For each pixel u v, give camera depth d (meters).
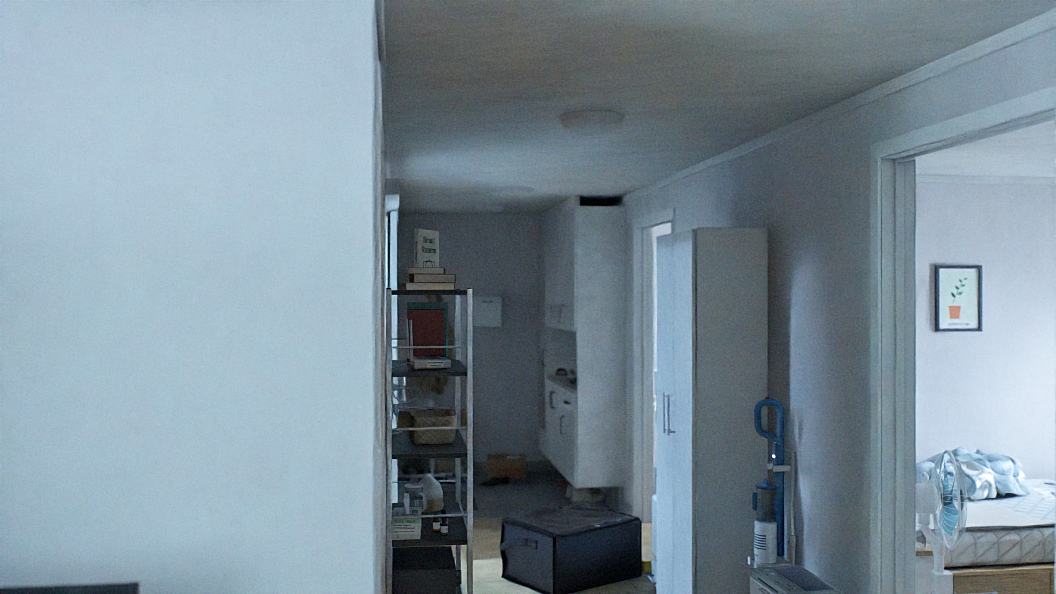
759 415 4.067
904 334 3.342
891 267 3.335
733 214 4.795
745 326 4.306
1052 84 2.458
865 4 2.395
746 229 4.307
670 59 2.960
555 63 3.011
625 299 7.021
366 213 1.972
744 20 2.538
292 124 1.952
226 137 1.935
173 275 1.922
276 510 1.948
